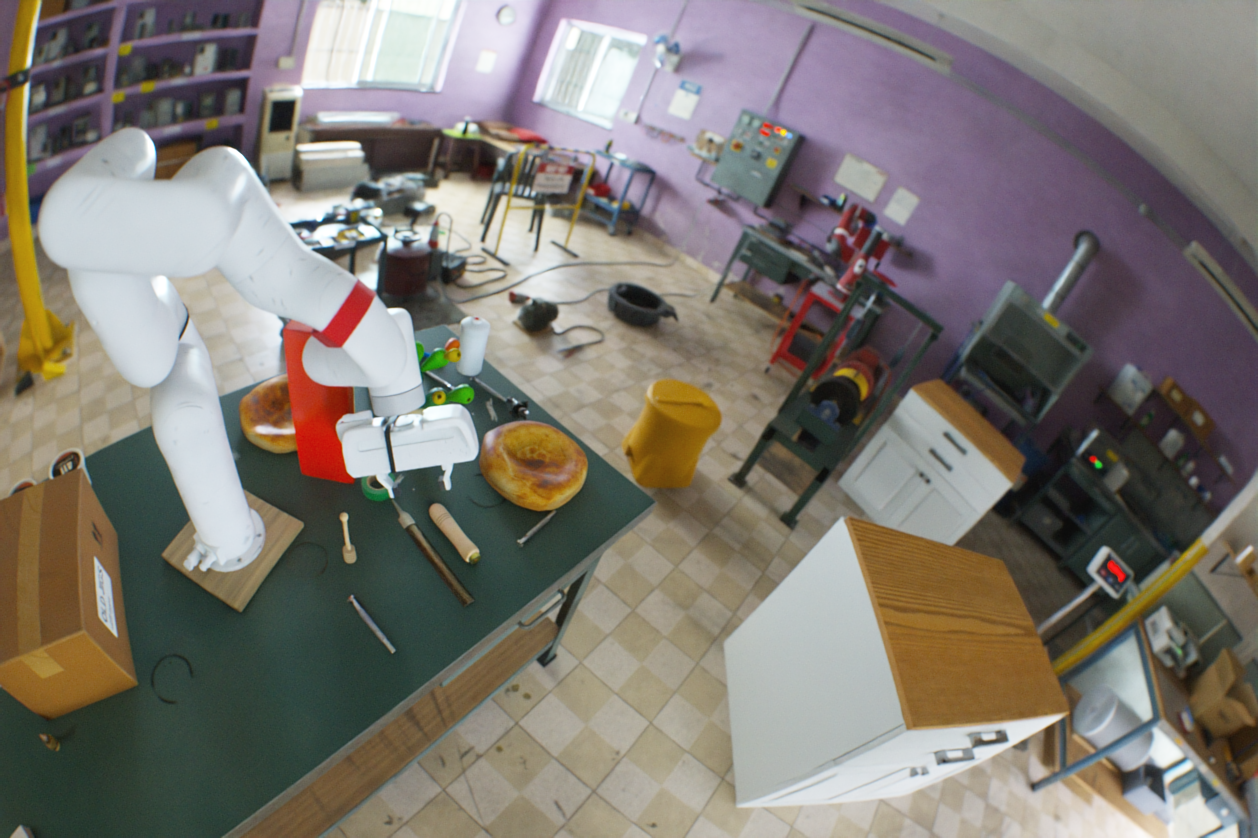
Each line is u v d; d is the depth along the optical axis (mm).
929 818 1444
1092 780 1529
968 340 3682
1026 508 3463
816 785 1146
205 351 450
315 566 625
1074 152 2605
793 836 1282
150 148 212
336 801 778
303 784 421
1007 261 3341
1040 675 1105
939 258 3668
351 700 519
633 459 2333
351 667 550
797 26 3335
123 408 1266
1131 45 1193
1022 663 1116
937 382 2779
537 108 5122
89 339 1326
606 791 1230
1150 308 2709
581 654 1543
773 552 2267
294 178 3479
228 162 254
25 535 249
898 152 3461
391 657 588
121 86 1410
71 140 1344
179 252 230
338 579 630
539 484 885
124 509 488
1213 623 1435
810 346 3632
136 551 465
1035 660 1148
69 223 140
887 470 2676
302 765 426
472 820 1026
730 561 2120
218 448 447
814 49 3378
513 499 865
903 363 4220
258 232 313
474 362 1052
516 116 5326
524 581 773
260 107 2699
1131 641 1774
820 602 1304
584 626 1626
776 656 1423
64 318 1276
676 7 3758
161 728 342
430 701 1064
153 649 400
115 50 1115
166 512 535
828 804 1404
